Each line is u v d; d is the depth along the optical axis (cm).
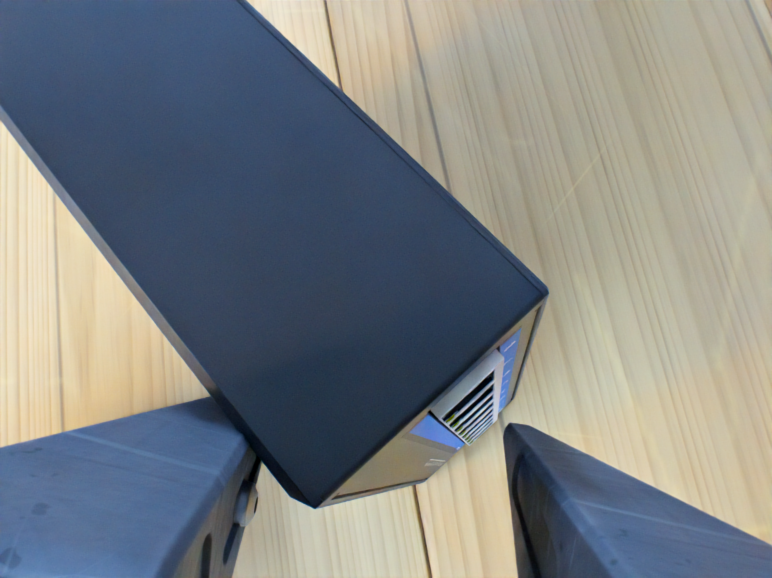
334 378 7.8
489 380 9.3
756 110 21.0
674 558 6.2
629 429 19.1
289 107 8.8
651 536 6.7
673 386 19.3
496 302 7.7
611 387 19.5
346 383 7.8
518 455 9.6
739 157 20.7
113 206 8.9
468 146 22.2
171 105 9.1
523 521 9.0
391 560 19.2
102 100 9.3
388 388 7.7
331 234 8.3
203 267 8.4
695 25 22.1
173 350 21.9
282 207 8.5
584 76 22.3
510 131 22.1
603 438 19.2
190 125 9.0
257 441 7.8
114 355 22.2
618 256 20.5
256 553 19.8
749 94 21.2
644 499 7.8
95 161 9.1
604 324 20.0
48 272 23.4
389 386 7.7
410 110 22.9
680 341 19.6
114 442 7.0
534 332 9.8
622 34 22.5
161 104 9.2
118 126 9.2
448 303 7.8
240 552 19.9
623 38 22.4
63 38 9.8
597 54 22.4
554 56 22.6
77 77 9.5
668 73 21.8
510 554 18.8
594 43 22.5
